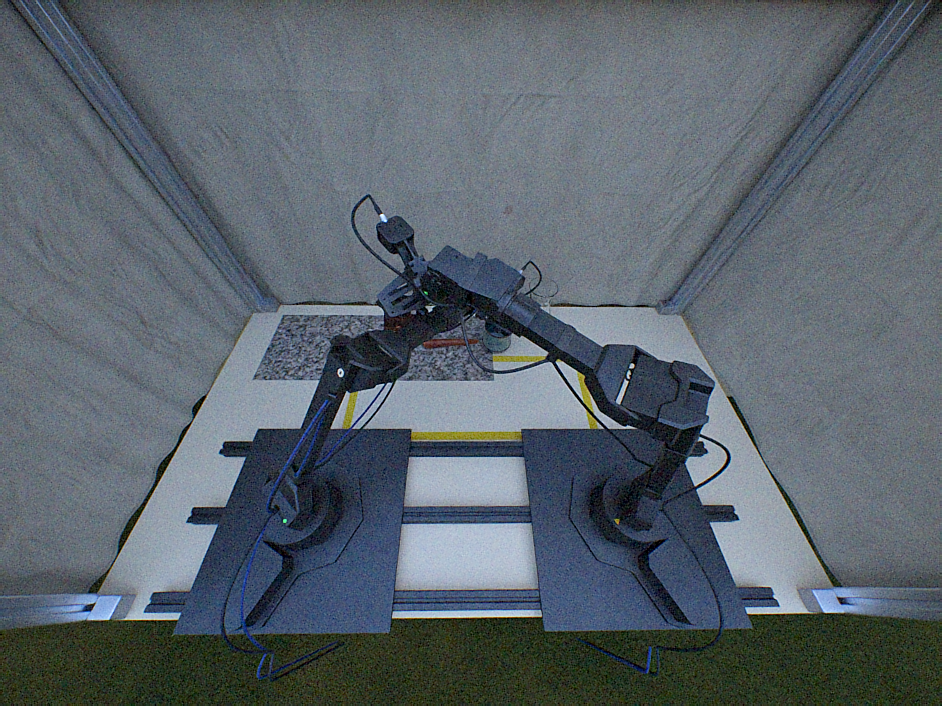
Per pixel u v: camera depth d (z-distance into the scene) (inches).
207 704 39.59
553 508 26.36
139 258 26.81
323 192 30.61
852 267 23.72
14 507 19.67
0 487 18.97
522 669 42.00
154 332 28.38
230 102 24.71
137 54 22.32
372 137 26.74
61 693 39.91
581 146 27.20
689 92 24.24
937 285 19.64
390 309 19.44
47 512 21.27
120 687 40.33
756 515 27.56
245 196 30.94
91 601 21.95
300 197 30.76
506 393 34.54
